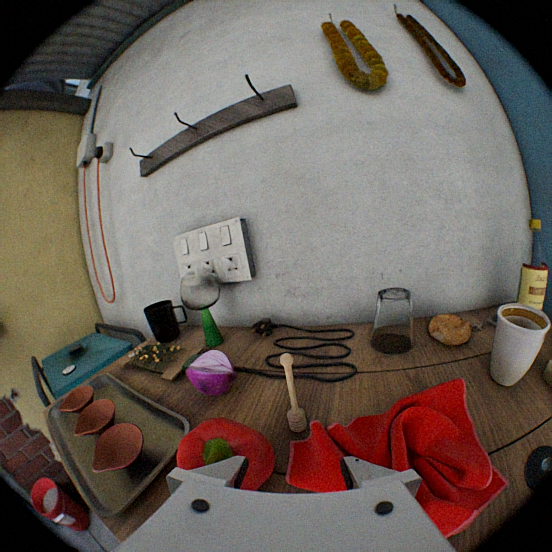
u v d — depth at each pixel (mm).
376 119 276
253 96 310
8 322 292
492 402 107
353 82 241
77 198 673
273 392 254
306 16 187
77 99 393
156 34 278
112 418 170
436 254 316
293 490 110
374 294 381
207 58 309
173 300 569
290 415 182
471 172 234
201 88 350
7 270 305
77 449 110
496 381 124
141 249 563
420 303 352
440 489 52
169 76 355
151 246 542
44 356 457
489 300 285
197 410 229
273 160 368
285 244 413
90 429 146
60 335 573
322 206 367
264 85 312
